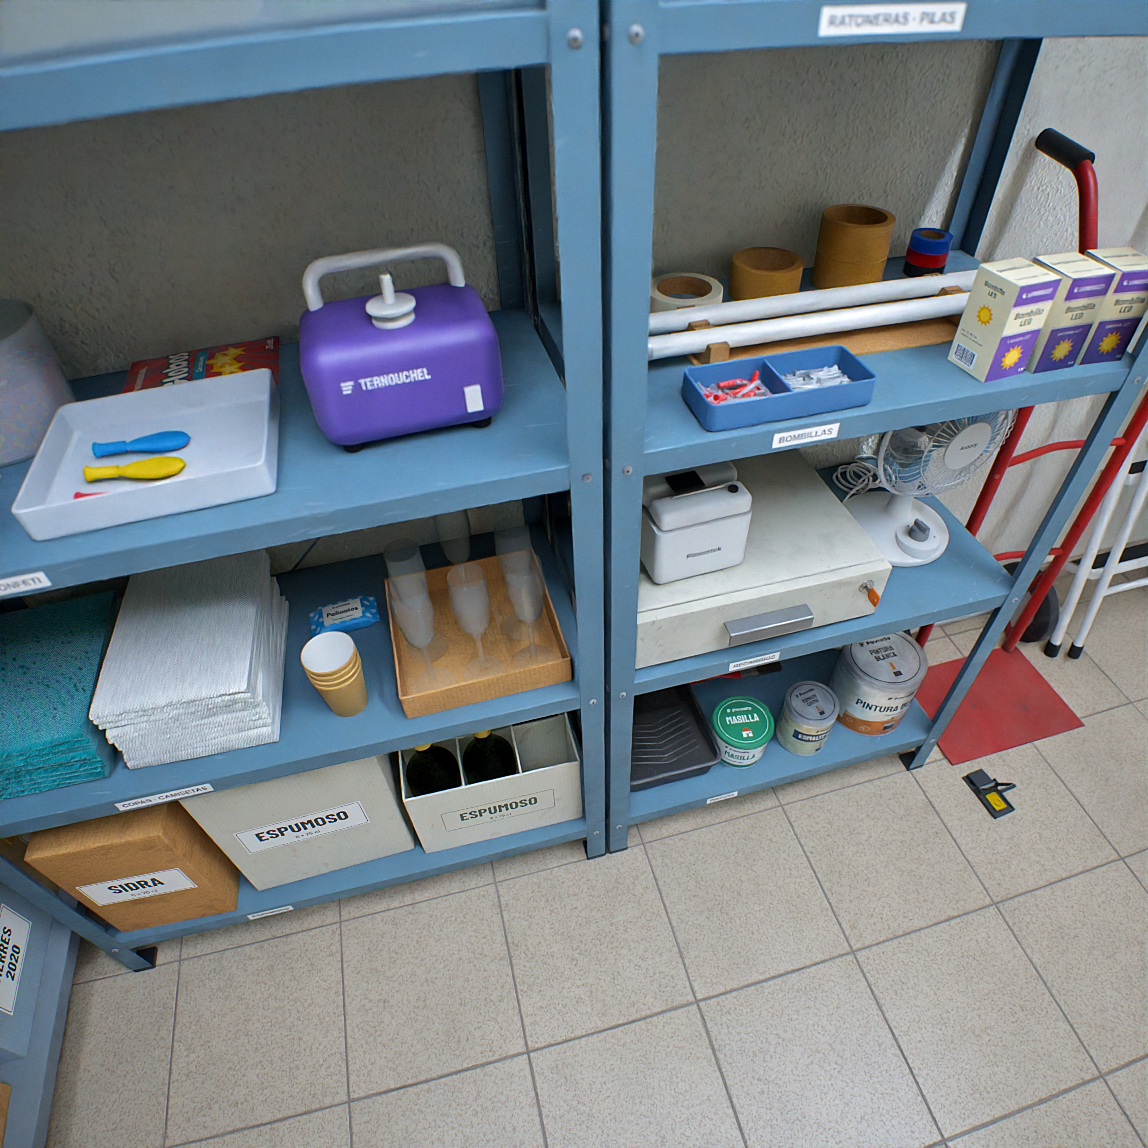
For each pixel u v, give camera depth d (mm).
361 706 1005
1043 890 1325
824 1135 1076
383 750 992
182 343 937
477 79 817
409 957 1288
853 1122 1086
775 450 793
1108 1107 1075
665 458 762
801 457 1216
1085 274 763
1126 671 1674
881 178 1021
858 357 876
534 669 999
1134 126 1054
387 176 864
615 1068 1154
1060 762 1513
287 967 1279
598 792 1225
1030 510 1670
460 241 940
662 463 765
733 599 994
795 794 1490
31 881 998
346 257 713
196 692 886
